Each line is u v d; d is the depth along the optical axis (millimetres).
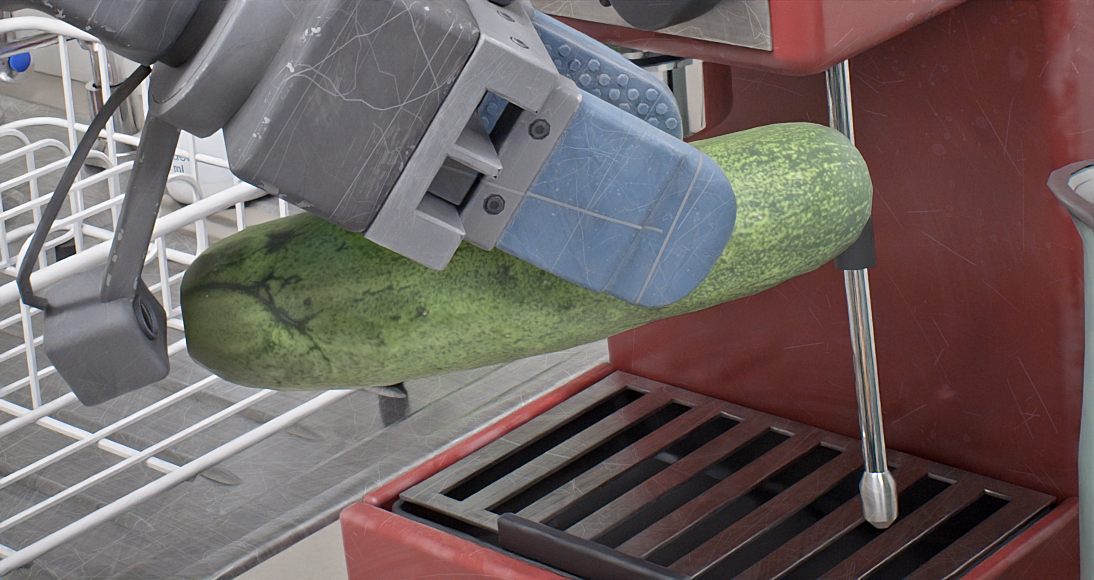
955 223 849
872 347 759
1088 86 812
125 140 1215
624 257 595
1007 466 863
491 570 847
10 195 1380
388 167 562
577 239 590
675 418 936
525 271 611
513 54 559
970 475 869
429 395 1091
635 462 906
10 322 1156
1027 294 837
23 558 940
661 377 968
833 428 914
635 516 929
